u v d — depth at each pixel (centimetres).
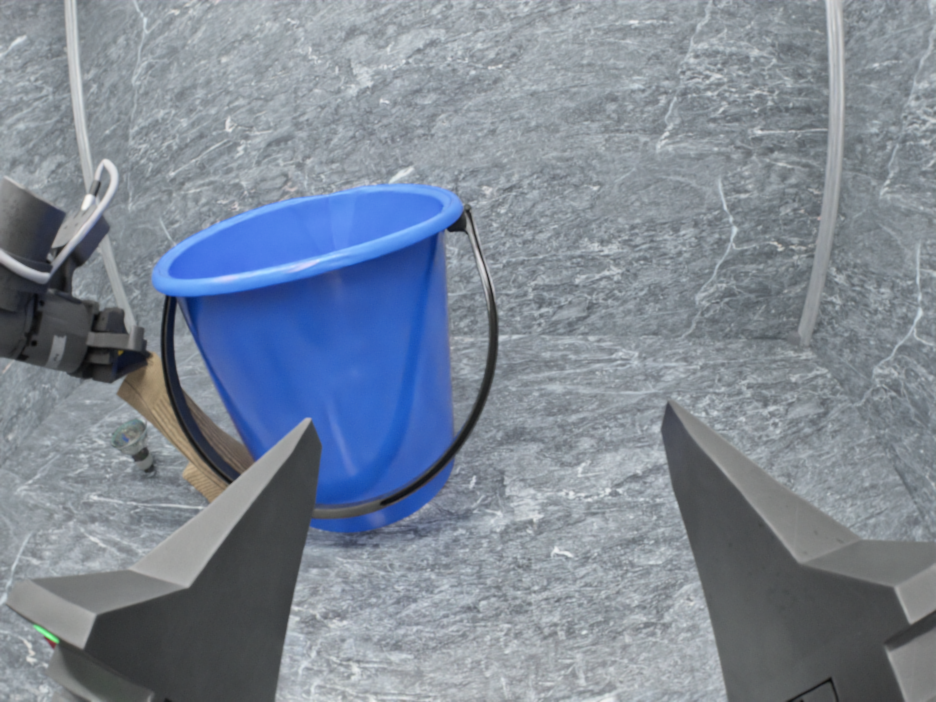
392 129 56.2
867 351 43.8
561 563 35.6
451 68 50.9
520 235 62.0
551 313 67.5
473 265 65.3
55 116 49.9
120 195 65.6
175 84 53.8
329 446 33.3
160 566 6.0
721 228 56.3
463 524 40.2
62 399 61.4
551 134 54.0
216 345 28.6
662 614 29.6
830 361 53.7
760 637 6.0
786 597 5.5
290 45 50.4
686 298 62.7
